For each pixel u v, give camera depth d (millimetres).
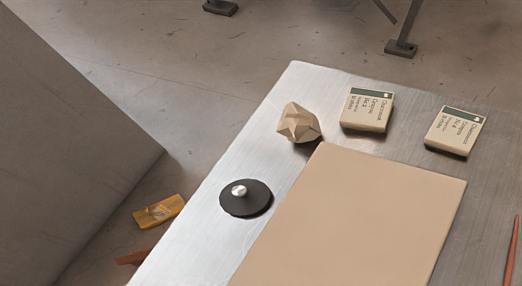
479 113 542
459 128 501
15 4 1809
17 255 1100
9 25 898
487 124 534
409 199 403
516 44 1921
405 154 501
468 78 1790
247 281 352
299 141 476
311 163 415
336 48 1821
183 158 1488
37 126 1032
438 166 496
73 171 1172
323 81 550
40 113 1028
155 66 1692
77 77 1087
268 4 1931
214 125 1569
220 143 1531
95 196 1275
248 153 485
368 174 413
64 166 1140
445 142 489
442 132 497
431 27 1936
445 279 428
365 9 1965
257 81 1693
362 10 1959
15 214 1056
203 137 1539
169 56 1725
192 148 1511
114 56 1703
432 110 539
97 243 1311
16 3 1813
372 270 365
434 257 375
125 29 1784
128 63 1690
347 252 371
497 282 430
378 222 388
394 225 388
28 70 967
